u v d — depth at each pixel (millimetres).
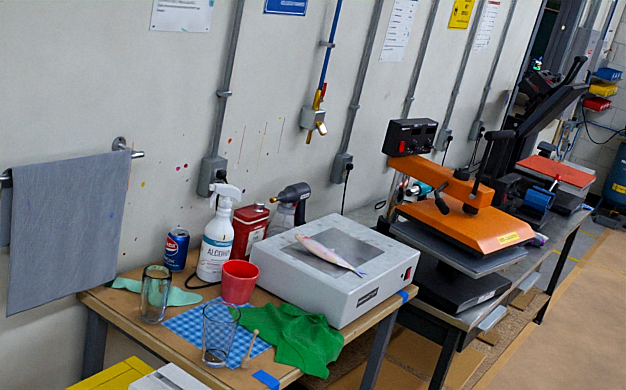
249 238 2075
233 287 1825
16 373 1698
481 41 3554
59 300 1729
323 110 2361
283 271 1902
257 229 2094
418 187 3027
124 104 1659
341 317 1824
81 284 1643
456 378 3050
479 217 2427
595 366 3845
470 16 3294
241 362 1610
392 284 2059
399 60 2830
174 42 1719
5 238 1449
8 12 1309
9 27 1323
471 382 3047
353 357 3023
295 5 2081
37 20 1370
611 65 6668
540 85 3647
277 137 2288
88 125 1589
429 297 2356
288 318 1856
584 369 3785
